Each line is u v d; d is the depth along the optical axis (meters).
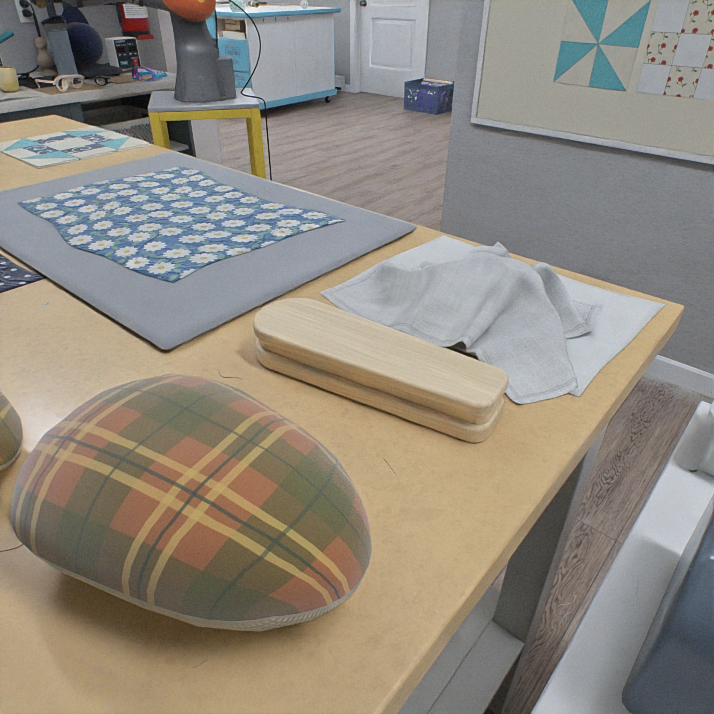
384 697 0.285
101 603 0.326
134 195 0.879
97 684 0.289
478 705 0.854
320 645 0.307
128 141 1.191
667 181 1.736
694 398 1.920
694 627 0.335
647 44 1.602
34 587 0.335
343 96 6.512
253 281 0.641
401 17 5.985
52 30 2.394
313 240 0.740
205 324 0.565
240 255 0.699
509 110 1.943
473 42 1.944
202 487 0.285
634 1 1.577
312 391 0.492
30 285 0.654
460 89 2.048
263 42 5.207
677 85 1.595
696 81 1.563
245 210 0.827
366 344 0.482
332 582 0.276
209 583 0.266
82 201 0.855
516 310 0.573
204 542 0.270
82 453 0.309
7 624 0.316
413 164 4.232
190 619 0.277
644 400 1.910
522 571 0.860
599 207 1.905
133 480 0.290
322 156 4.398
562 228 2.022
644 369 0.560
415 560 0.352
